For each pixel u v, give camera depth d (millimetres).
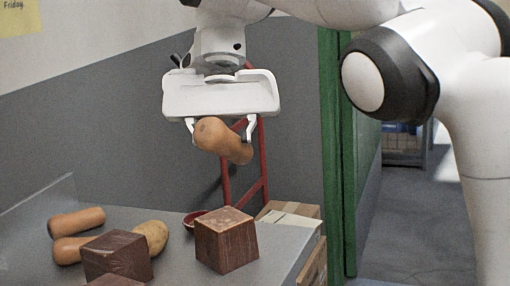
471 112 592
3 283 1147
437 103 623
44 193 1385
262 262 1145
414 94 606
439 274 2625
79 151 1529
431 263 2716
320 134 2288
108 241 1084
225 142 956
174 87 1004
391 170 3801
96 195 1606
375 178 3235
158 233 1172
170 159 1970
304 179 2382
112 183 1672
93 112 1574
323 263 2254
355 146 2479
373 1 665
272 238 1233
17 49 1311
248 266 1135
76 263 1199
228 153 981
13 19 1293
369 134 2899
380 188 3550
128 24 1701
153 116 1855
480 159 598
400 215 3195
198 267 1146
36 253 1253
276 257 1158
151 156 1857
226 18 989
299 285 1980
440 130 4466
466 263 2693
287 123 2326
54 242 1179
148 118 1829
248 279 1091
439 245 2863
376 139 3230
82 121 1534
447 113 620
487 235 623
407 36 618
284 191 2436
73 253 1169
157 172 1897
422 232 2998
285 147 2365
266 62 2272
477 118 589
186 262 1168
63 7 1442
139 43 1759
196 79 1002
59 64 1440
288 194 2434
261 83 989
